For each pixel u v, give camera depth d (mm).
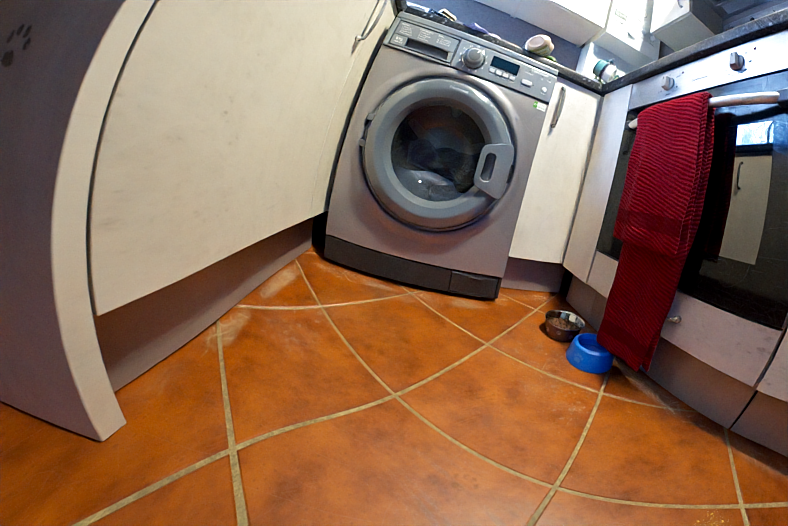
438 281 693
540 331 653
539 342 590
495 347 516
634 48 1532
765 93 383
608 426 298
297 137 374
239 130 173
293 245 441
